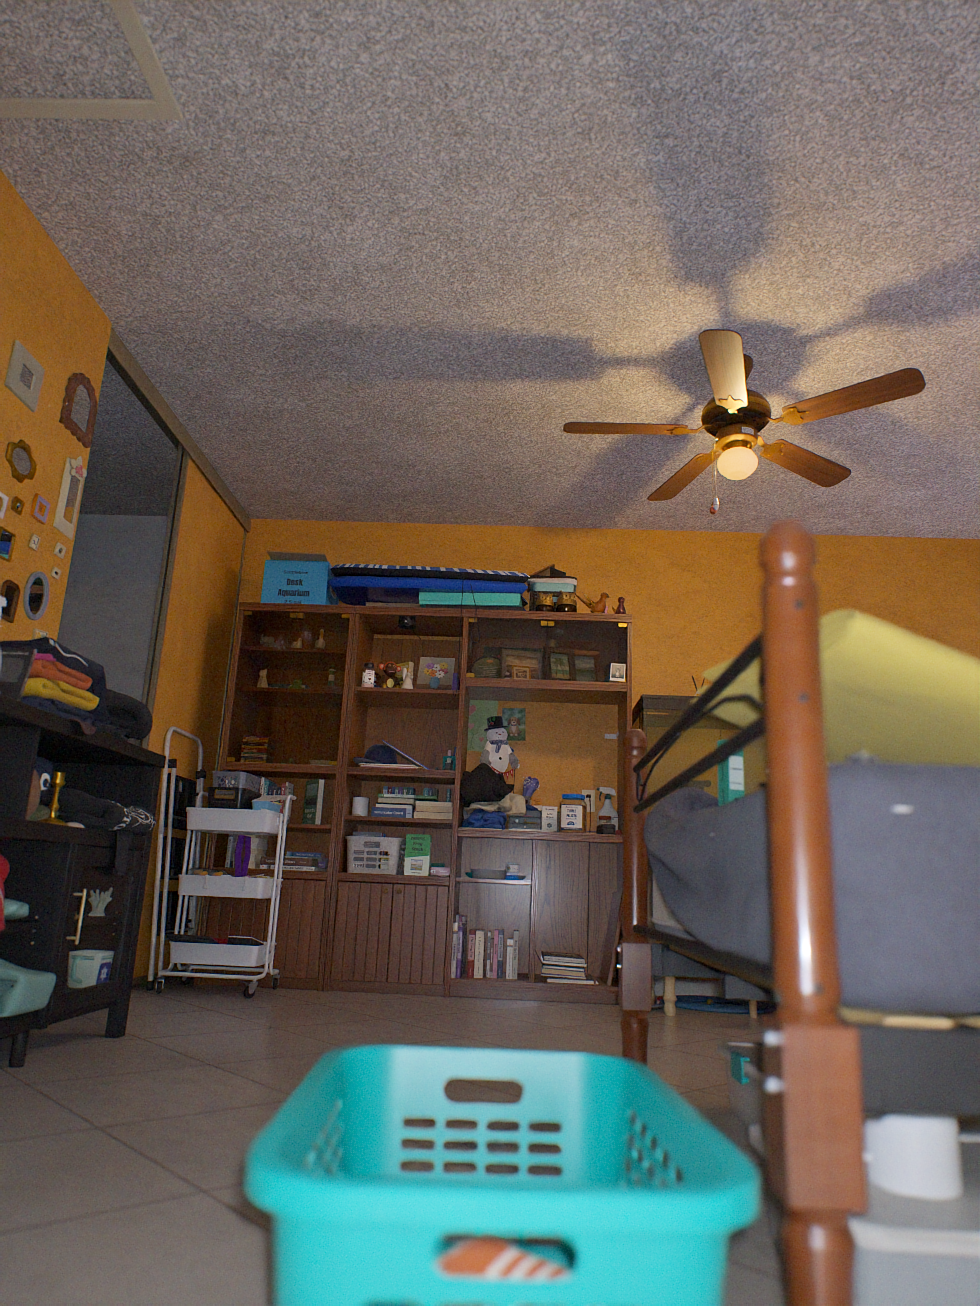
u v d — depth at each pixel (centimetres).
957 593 489.0
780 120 235.7
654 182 258.1
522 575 447.5
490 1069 119.6
